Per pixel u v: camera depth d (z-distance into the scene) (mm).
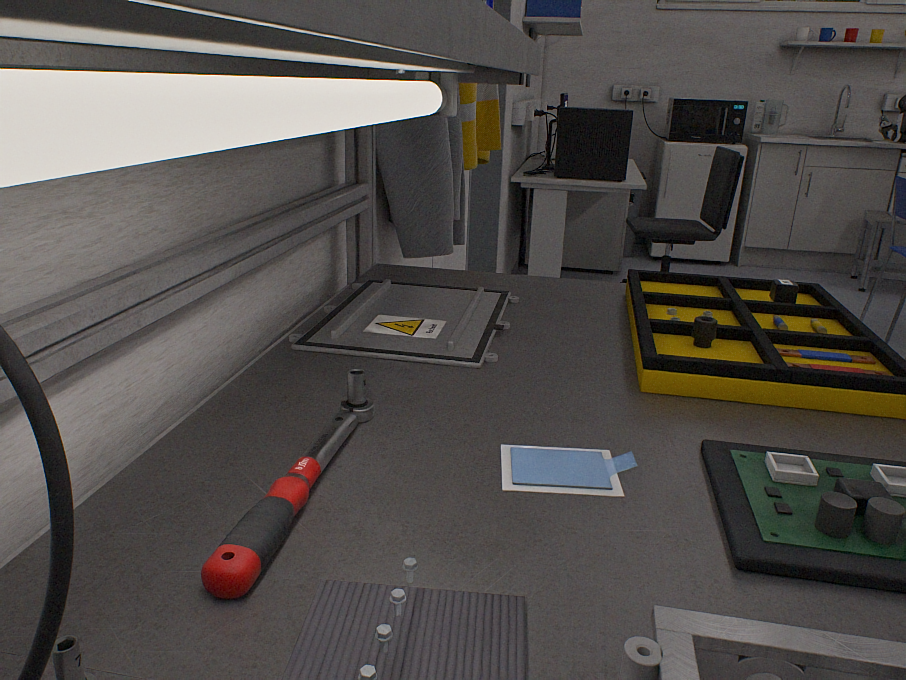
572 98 5582
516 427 659
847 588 459
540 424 666
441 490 553
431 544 488
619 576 463
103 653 388
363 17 256
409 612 420
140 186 669
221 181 817
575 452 612
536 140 5604
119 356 662
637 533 508
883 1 5086
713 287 1050
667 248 4194
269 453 598
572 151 3752
